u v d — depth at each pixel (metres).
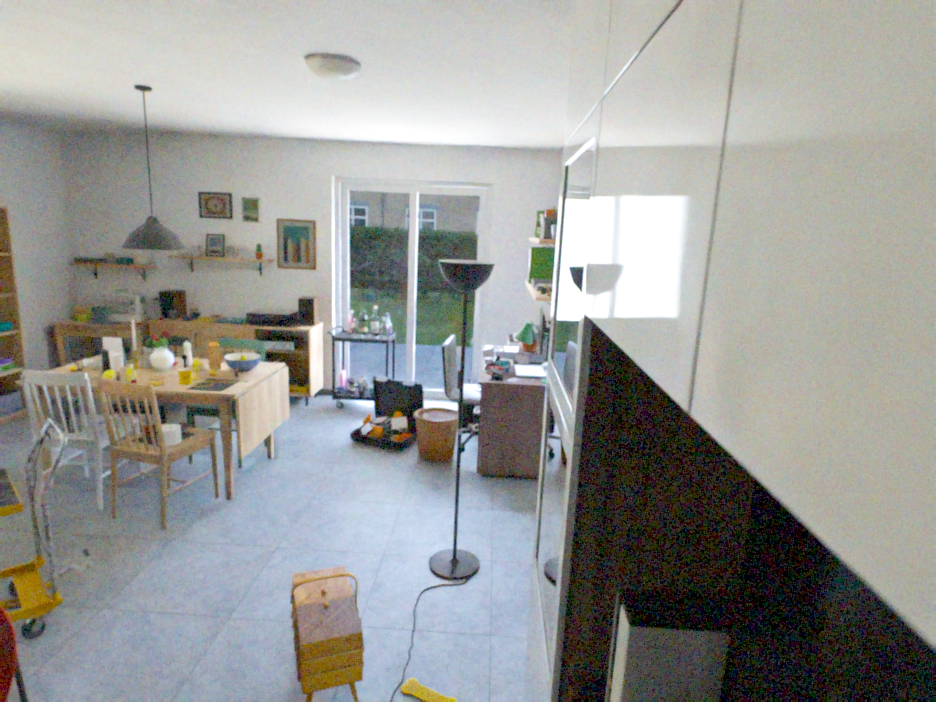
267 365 4.280
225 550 3.199
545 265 4.931
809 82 0.321
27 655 2.379
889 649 0.614
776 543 0.861
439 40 2.455
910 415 0.231
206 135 5.614
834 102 0.296
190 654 2.426
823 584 0.738
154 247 3.645
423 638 2.585
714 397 0.433
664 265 0.581
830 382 0.287
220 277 5.956
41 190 5.540
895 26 0.252
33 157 5.424
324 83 3.305
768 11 0.377
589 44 1.192
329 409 5.703
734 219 0.414
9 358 4.956
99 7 2.242
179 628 2.576
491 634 2.631
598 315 0.930
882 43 0.261
